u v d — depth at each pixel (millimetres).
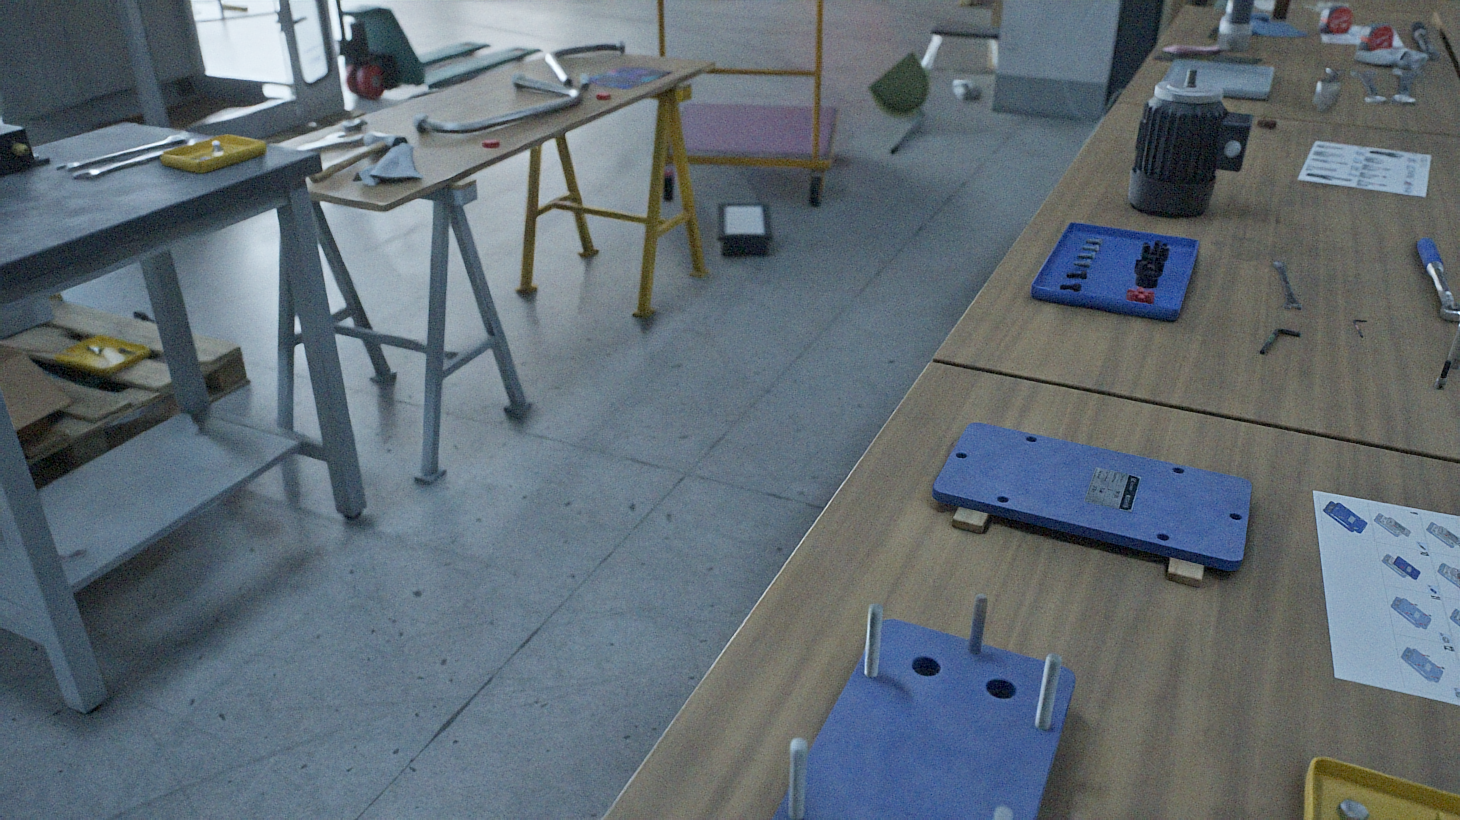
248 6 8708
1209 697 897
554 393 3171
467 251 2724
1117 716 878
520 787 1914
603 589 2391
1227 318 1546
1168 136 1853
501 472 2802
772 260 4079
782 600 1003
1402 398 1342
